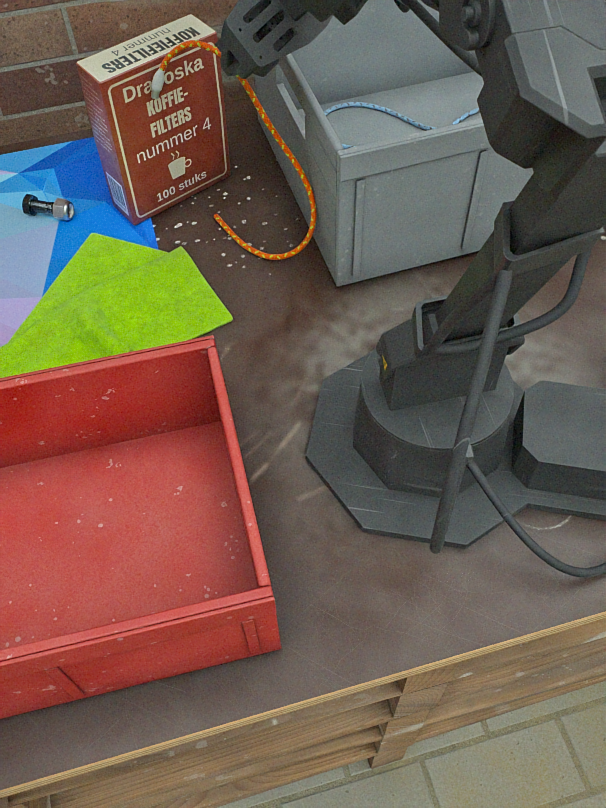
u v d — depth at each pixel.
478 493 0.652
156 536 0.633
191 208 0.878
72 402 0.625
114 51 0.746
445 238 0.783
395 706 0.764
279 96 0.812
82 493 0.658
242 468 0.545
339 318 0.778
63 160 0.930
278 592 0.617
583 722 1.126
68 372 0.598
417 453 0.603
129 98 0.747
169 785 0.773
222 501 0.649
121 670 0.538
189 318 0.780
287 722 0.693
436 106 0.949
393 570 0.625
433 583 0.618
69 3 0.881
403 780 1.089
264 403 0.722
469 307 0.414
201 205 0.880
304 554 0.635
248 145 0.939
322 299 0.794
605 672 0.941
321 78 0.929
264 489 0.670
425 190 0.722
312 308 0.787
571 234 0.370
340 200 0.699
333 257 0.773
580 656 0.835
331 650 0.590
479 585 0.616
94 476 0.667
